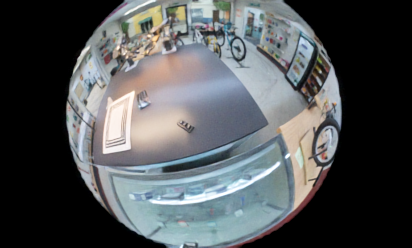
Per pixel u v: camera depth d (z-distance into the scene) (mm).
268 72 2142
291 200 144
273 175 441
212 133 413
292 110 1502
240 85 557
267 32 2024
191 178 312
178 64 692
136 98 529
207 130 420
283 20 861
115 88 623
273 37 1981
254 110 466
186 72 627
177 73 627
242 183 689
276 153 434
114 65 2414
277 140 358
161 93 536
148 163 339
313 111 421
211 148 380
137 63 813
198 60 711
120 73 768
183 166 1112
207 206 578
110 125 422
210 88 543
